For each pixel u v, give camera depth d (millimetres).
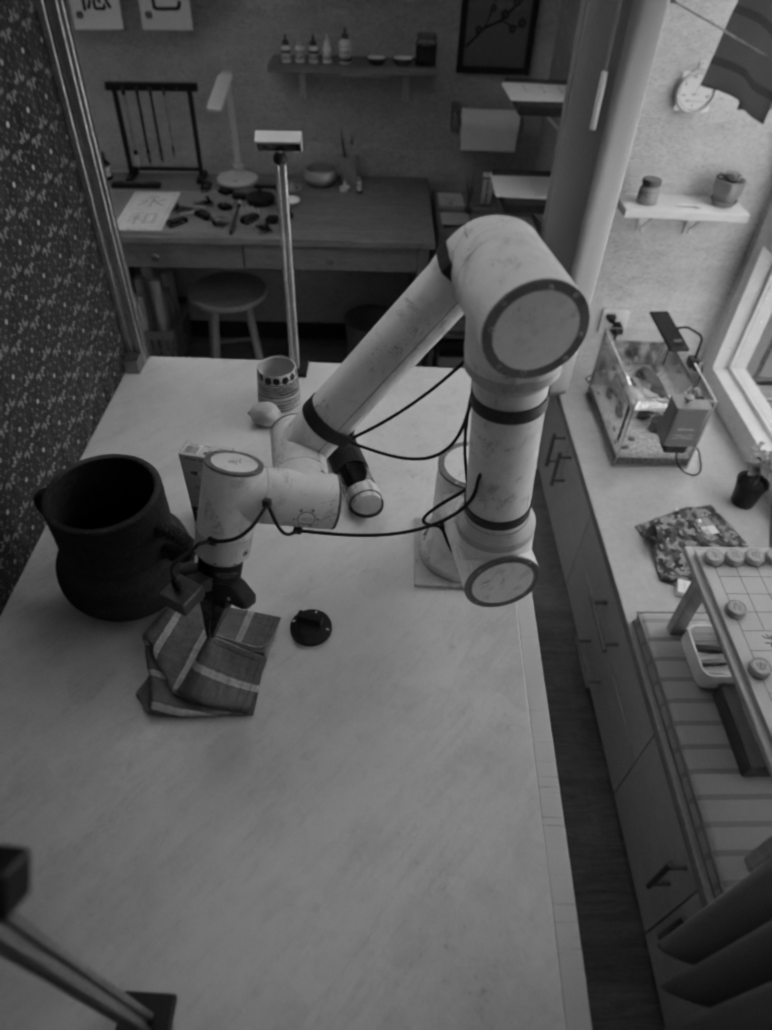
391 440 1495
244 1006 776
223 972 799
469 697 1065
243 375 1651
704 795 1256
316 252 2319
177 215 2375
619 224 1947
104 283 1502
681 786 1306
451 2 2292
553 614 2148
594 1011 1420
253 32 2354
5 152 1090
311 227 2334
